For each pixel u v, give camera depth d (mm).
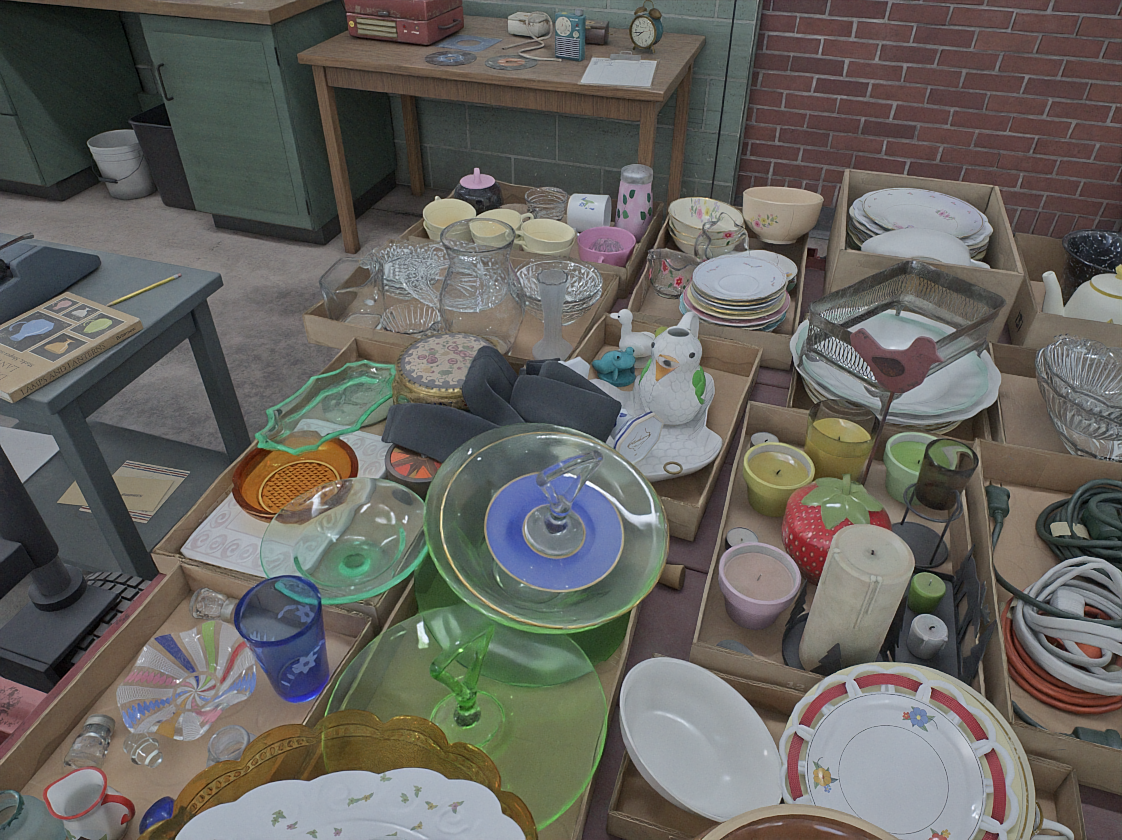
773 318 1263
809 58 3017
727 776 743
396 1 2769
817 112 3125
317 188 3154
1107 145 2884
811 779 708
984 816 647
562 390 1058
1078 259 1308
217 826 609
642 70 2609
